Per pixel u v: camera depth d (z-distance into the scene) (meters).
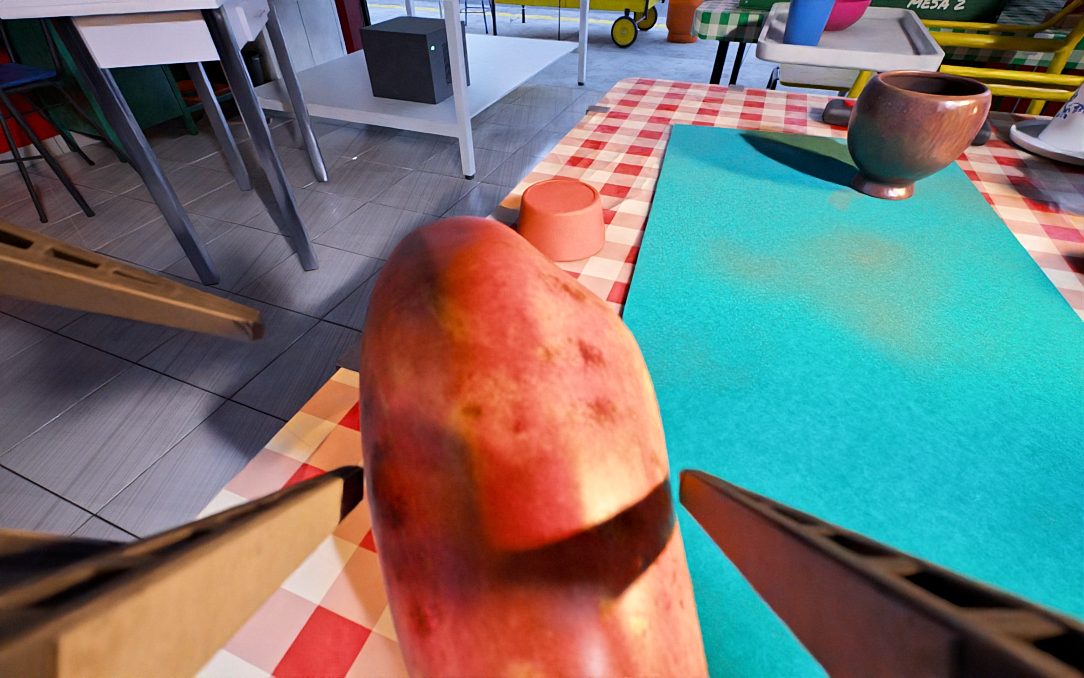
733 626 0.181
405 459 0.108
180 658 0.057
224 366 1.344
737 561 0.088
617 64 3.628
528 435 0.101
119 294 0.125
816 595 0.064
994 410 0.255
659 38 4.247
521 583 0.092
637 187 0.456
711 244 0.376
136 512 1.029
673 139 0.534
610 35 4.347
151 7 1.091
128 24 1.164
